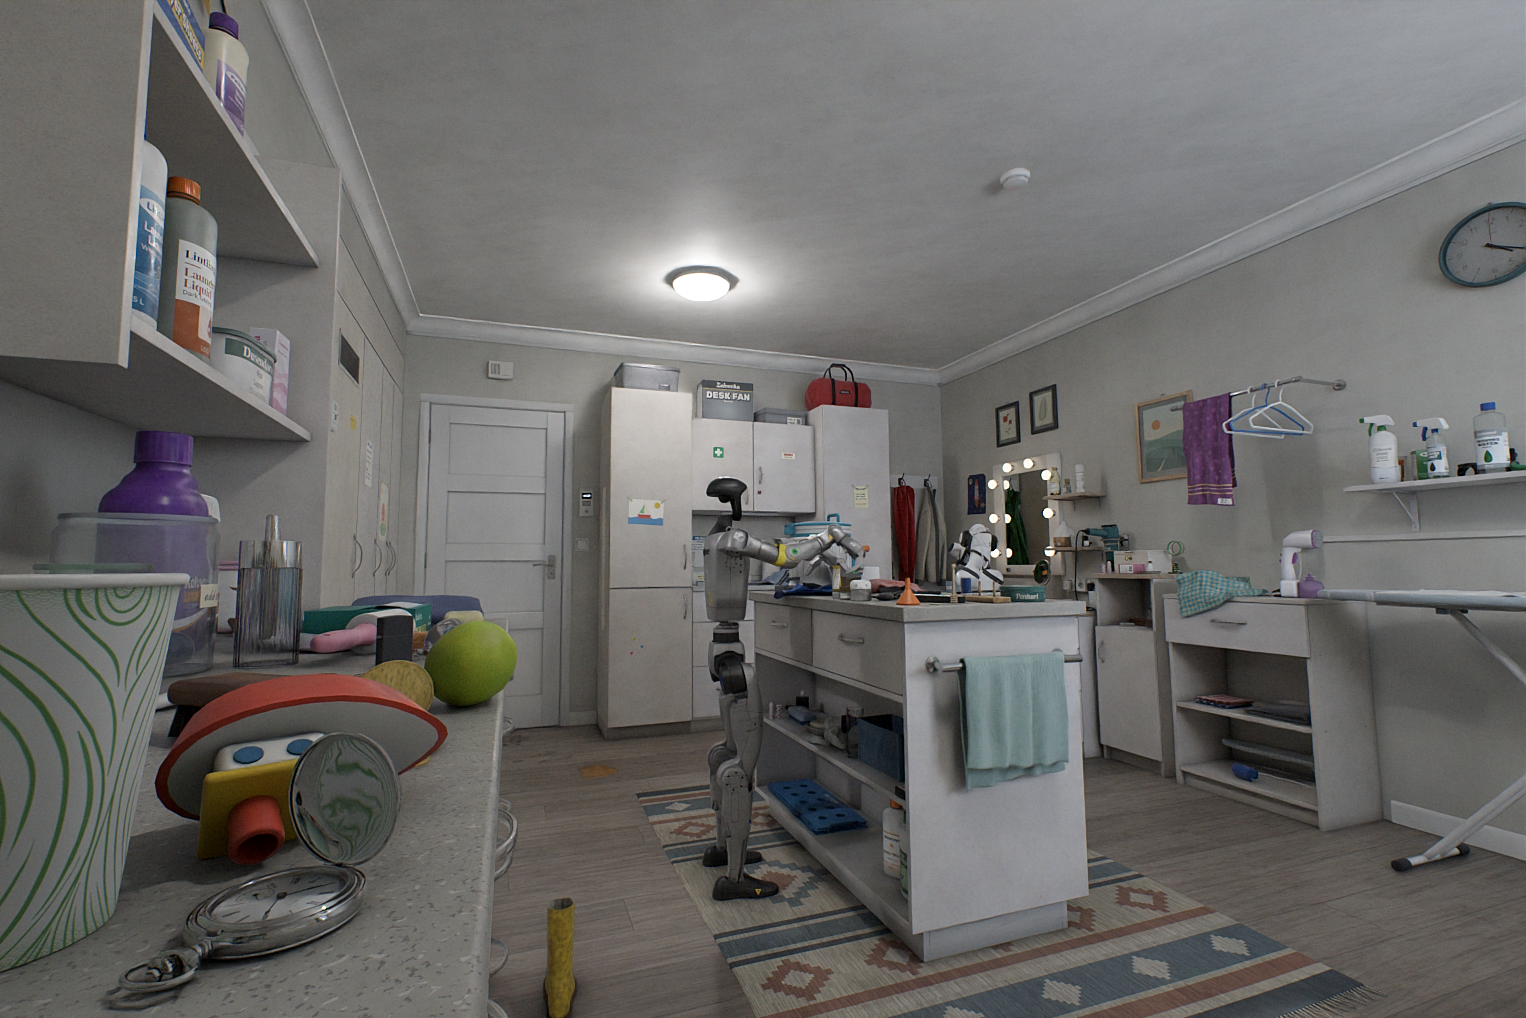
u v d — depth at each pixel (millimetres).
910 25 1970
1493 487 2410
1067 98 2285
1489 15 1949
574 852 2428
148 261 793
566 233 3186
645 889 2147
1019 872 1820
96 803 205
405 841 276
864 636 1962
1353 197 2820
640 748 3803
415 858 260
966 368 5224
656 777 3281
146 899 229
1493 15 1949
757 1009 1556
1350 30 2001
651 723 4026
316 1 1871
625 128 2424
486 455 4343
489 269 3565
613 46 2041
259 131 1792
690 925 1930
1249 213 3049
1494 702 2395
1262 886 2136
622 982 1668
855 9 1911
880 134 2469
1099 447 4037
